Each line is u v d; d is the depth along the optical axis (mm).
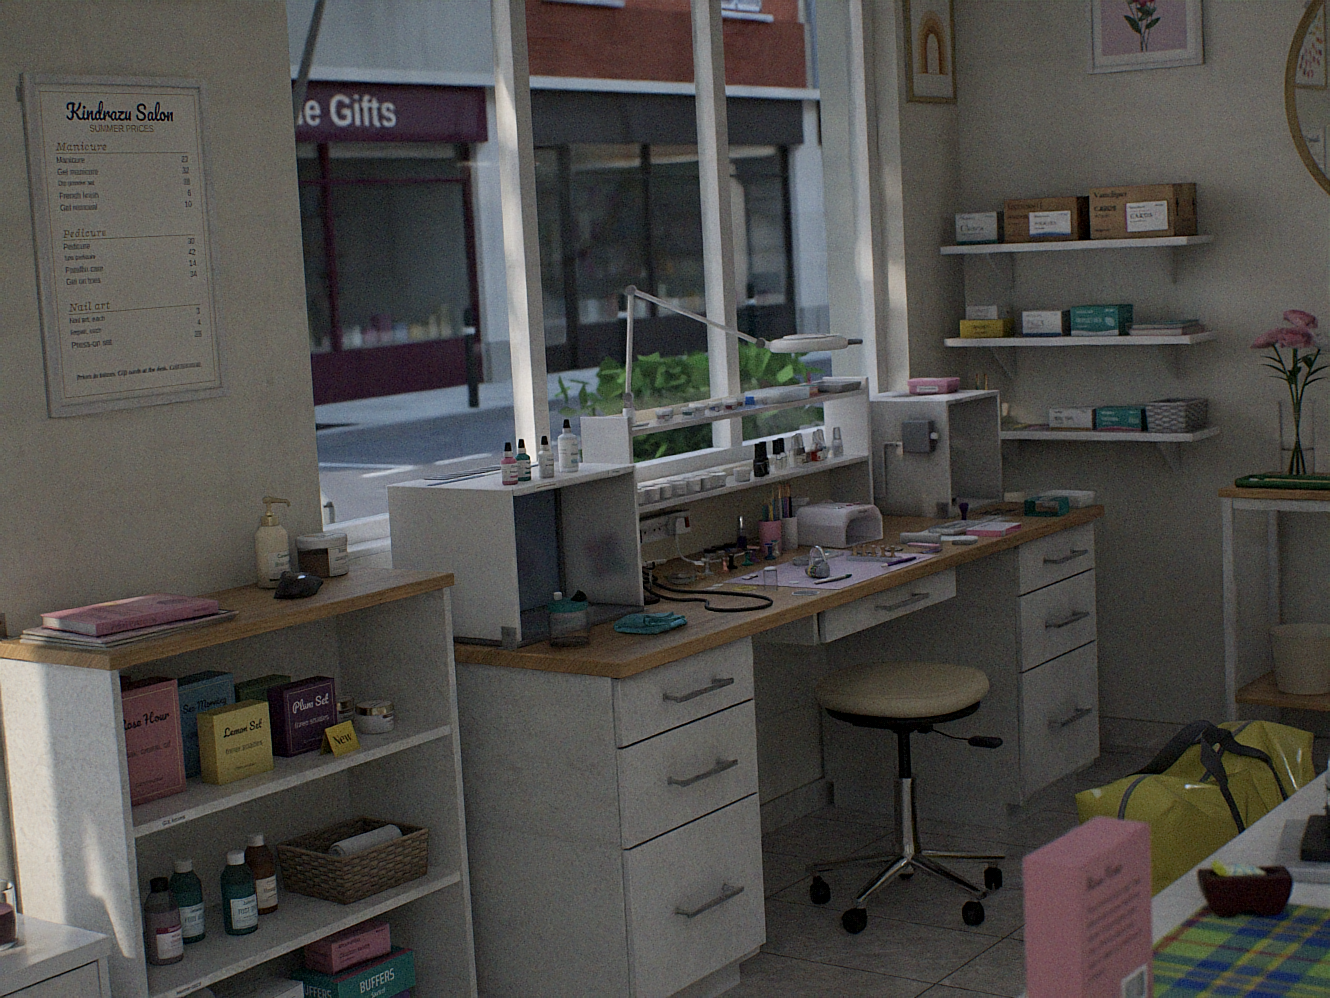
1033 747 5170
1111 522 5903
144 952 3269
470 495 3929
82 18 3487
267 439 3862
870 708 4448
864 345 5830
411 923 3980
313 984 3764
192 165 3678
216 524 3766
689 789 3960
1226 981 2060
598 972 3886
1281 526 5615
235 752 3509
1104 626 5957
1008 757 5161
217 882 3762
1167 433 5558
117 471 3579
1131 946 1935
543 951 3960
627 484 4199
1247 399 5625
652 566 4353
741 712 4097
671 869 3919
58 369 3456
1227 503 5307
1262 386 5596
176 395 3658
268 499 3748
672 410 4760
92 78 3487
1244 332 5605
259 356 3840
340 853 3753
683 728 3938
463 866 3885
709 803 4016
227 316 3773
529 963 3985
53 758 3311
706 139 5162
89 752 3255
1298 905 2271
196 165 3686
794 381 9251
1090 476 5923
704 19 5120
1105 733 5990
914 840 4620
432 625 3846
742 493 5125
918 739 5306
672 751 3911
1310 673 5318
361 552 4073
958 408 5592
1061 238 5679
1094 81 5760
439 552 3994
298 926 3610
